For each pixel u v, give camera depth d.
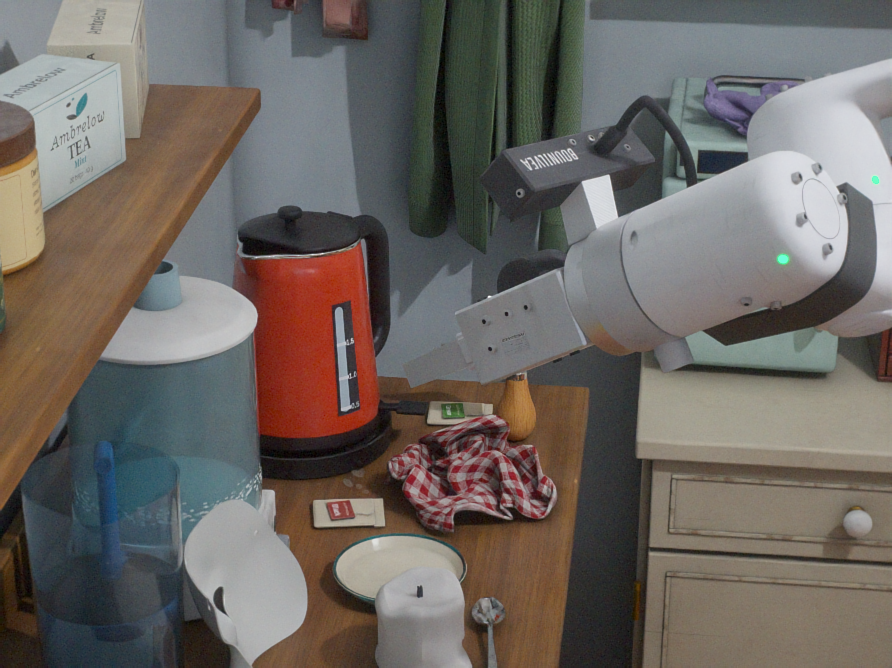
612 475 2.826
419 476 1.910
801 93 1.124
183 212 1.498
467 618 1.746
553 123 2.496
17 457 1.136
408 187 2.607
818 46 2.548
